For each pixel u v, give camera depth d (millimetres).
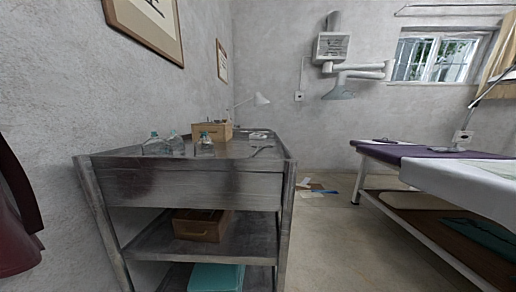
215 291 468
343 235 967
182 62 663
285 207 287
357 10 1528
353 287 669
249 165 286
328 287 667
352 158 2006
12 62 230
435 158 808
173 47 595
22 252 207
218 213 440
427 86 1714
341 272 734
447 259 648
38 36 255
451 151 965
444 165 667
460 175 567
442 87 1712
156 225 490
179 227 422
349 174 2040
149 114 504
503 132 1837
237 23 1597
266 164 284
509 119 1790
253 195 307
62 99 288
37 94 256
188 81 747
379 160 995
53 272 284
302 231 997
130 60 427
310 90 1771
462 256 640
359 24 1562
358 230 1013
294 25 1585
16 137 236
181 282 556
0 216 187
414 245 898
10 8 226
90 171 288
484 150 1912
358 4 1513
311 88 1764
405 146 1170
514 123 1802
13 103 232
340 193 1514
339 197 1436
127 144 427
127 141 427
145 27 457
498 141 1872
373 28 1568
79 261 324
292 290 654
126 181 308
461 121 1816
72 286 313
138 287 484
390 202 1006
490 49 1629
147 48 486
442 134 1870
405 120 1835
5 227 191
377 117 1836
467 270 592
